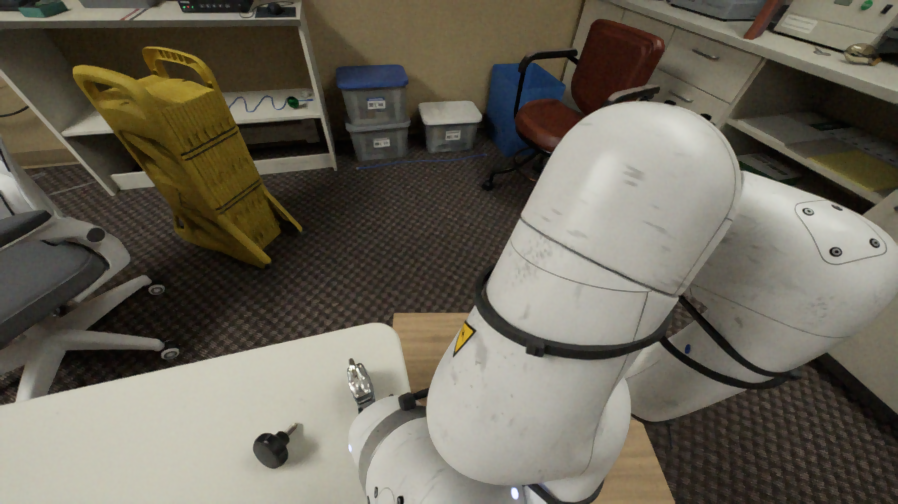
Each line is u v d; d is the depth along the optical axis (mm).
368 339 462
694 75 1485
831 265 151
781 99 1423
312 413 392
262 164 1897
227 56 1758
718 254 170
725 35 1318
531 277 133
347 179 1955
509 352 137
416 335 624
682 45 1513
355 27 1828
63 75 1554
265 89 1922
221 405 393
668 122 111
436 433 160
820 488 993
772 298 164
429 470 187
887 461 1055
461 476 186
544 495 191
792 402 1171
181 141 1045
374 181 1956
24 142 1777
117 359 1145
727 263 169
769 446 1067
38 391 957
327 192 1858
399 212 1773
